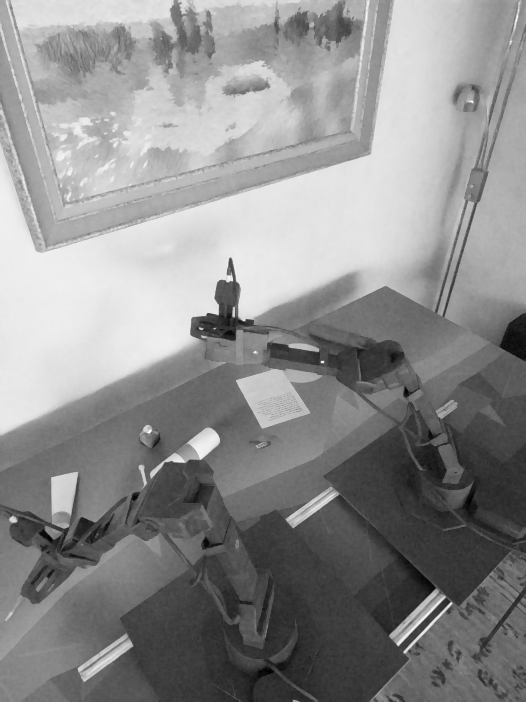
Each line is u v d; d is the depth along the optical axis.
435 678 1.467
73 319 1.297
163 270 1.402
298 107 1.366
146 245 1.325
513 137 1.990
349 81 1.435
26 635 0.907
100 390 1.478
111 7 0.952
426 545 1.015
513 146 2.004
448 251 2.451
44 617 0.932
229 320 0.959
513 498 1.041
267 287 1.725
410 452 1.007
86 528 0.760
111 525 0.728
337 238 1.838
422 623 0.921
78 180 1.085
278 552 1.005
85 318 1.318
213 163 1.284
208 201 1.293
